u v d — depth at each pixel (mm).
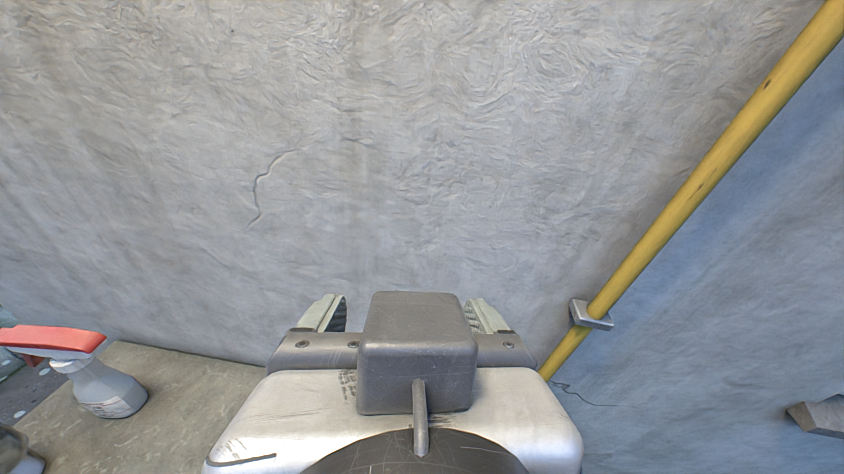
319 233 347
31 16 236
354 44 228
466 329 80
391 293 99
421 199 307
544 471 71
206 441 448
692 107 234
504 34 216
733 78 220
